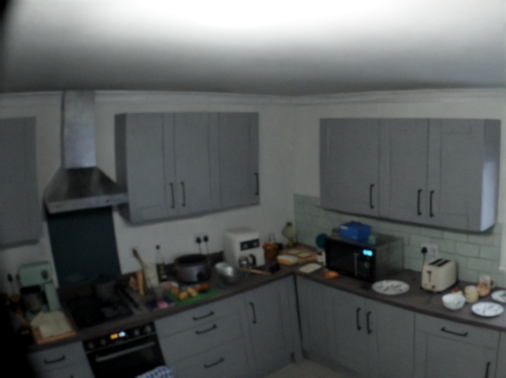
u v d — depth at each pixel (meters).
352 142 3.121
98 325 1.665
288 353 3.091
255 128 3.101
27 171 1.430
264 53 1.382
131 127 2.132
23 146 1.402
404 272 3.238
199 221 2.977
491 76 2.094
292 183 3.916
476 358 2.414
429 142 2.780
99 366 1.578
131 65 1.322
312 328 3.148
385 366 2.792
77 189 1.716
